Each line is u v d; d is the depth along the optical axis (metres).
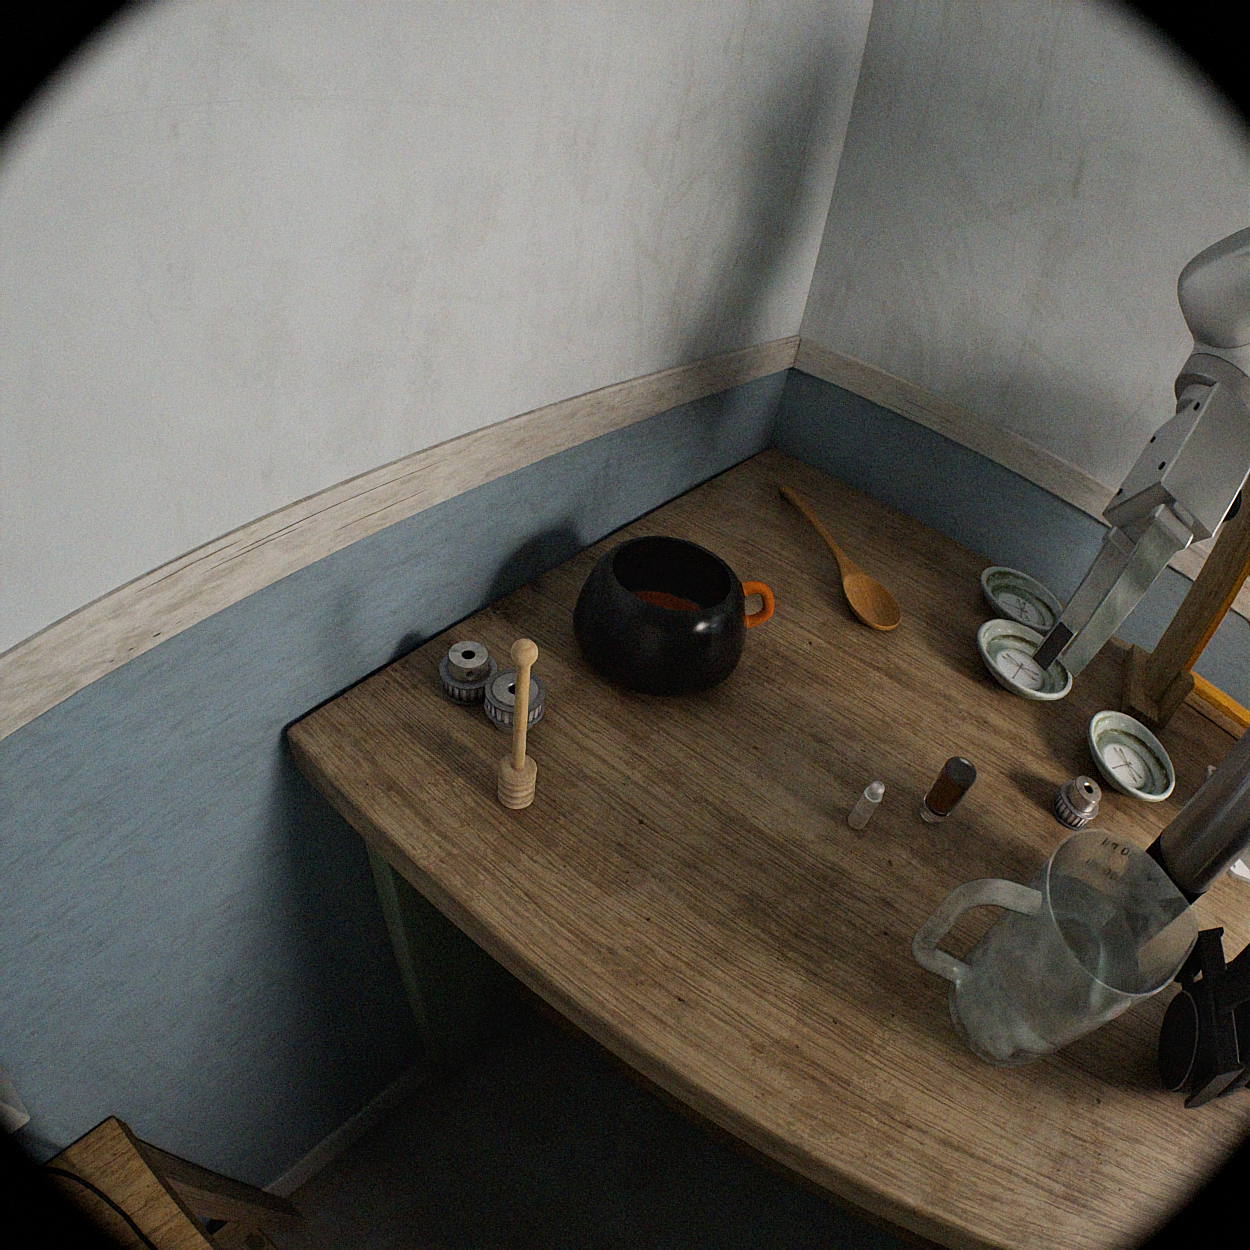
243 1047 0.501
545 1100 0.969
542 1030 1.068
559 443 0.481
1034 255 0.529
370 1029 0.707
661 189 0.425
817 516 0.694
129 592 0.262
